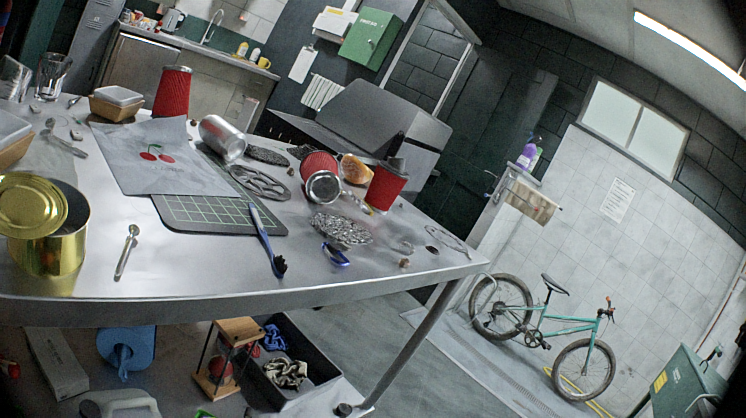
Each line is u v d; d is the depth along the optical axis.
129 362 0.808
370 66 2.492
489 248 2.682
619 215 2.396
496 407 1.815
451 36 3.421
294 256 0.546
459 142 3.184
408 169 1.952
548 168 2.795
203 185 0.591
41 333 0.642
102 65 2.093
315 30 2.872
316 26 2.811
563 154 2.722
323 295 0.520
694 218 1.971
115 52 2.037
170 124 0.688
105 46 2.107
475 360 2.235
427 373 1.895
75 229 0.312
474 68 3.153
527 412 1.859
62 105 0.552
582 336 2.465
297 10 3.193
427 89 3.545
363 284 0.583
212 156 0.738
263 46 3.442
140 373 0.843
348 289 0.559
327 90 2.740
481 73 3.103
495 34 3.141
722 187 1.808
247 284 0.424
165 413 0.774
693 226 1.972
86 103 0.630
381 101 1.764
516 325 2.317
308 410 1.070
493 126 2.989
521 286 2.484
